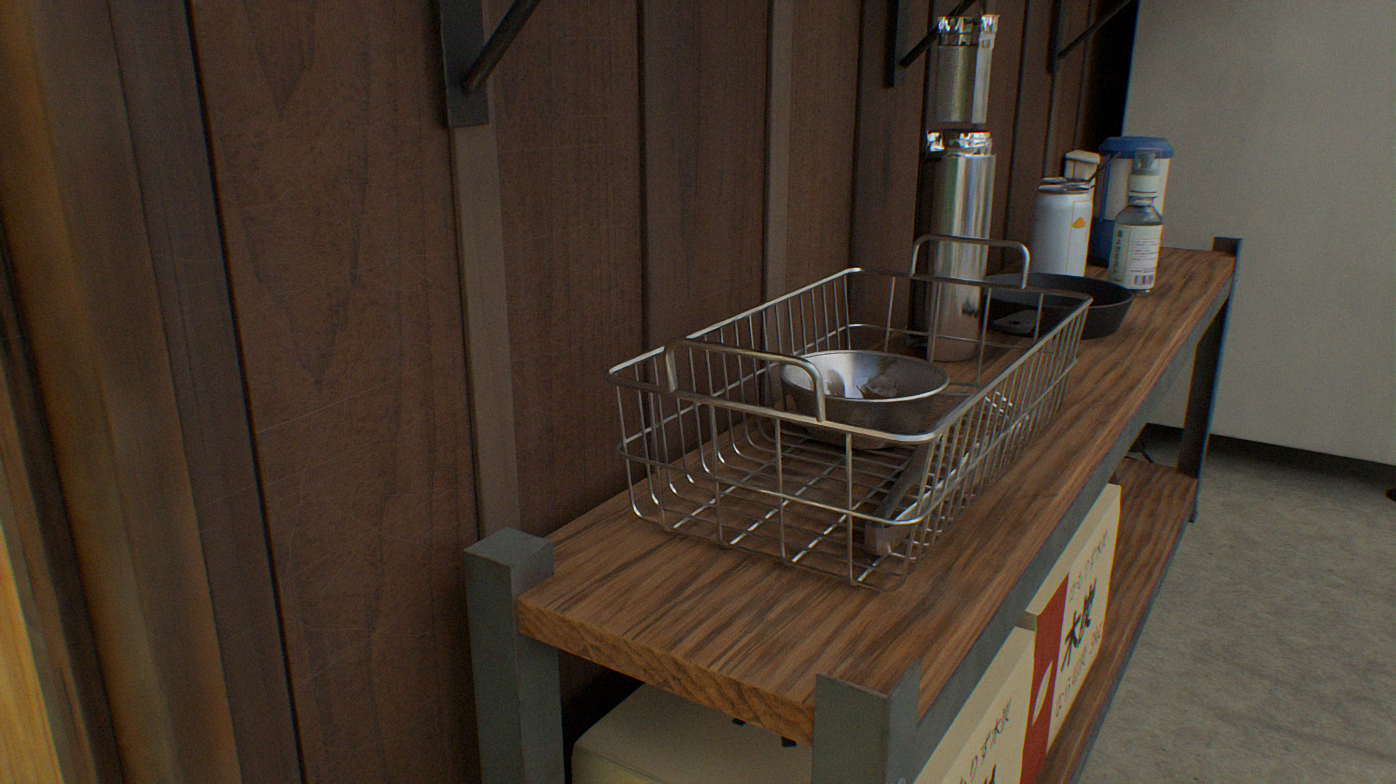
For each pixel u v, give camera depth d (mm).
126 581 418
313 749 526
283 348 469
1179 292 1194
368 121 487
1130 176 1159
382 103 492
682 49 693
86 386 391
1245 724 1066
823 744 448
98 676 456
